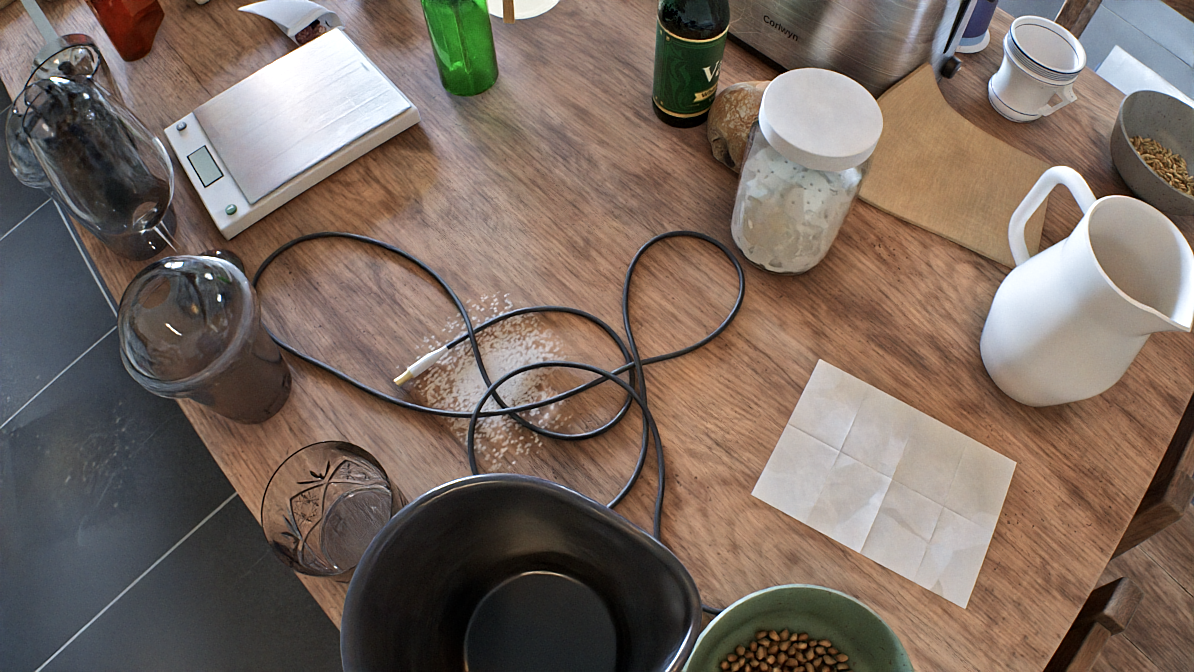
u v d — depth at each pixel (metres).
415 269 0.589
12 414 1.483
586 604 0.457
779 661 0.429
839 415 0.531
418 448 0.518
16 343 1.572
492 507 0.336
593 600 0.459
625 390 0.540
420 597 0.363
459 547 0.373
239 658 1.261
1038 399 0.503
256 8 0.703
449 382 0.542
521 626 0.450
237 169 0.612
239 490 0.500
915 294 0.580
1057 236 0.611
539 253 0.596
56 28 0.763
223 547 1.362
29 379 1.527
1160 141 0.647
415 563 0.336
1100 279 0.399
